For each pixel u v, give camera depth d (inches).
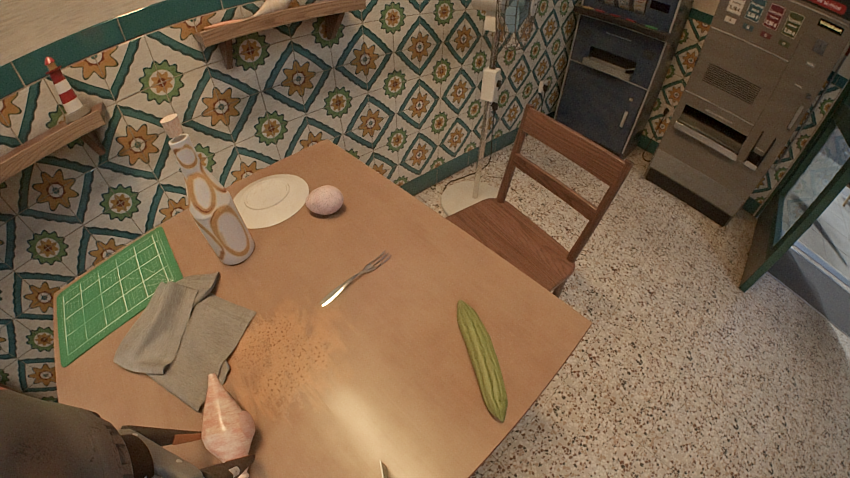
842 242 70.52
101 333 17.15
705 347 48.45
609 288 57.32
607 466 36.95
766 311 53.14
